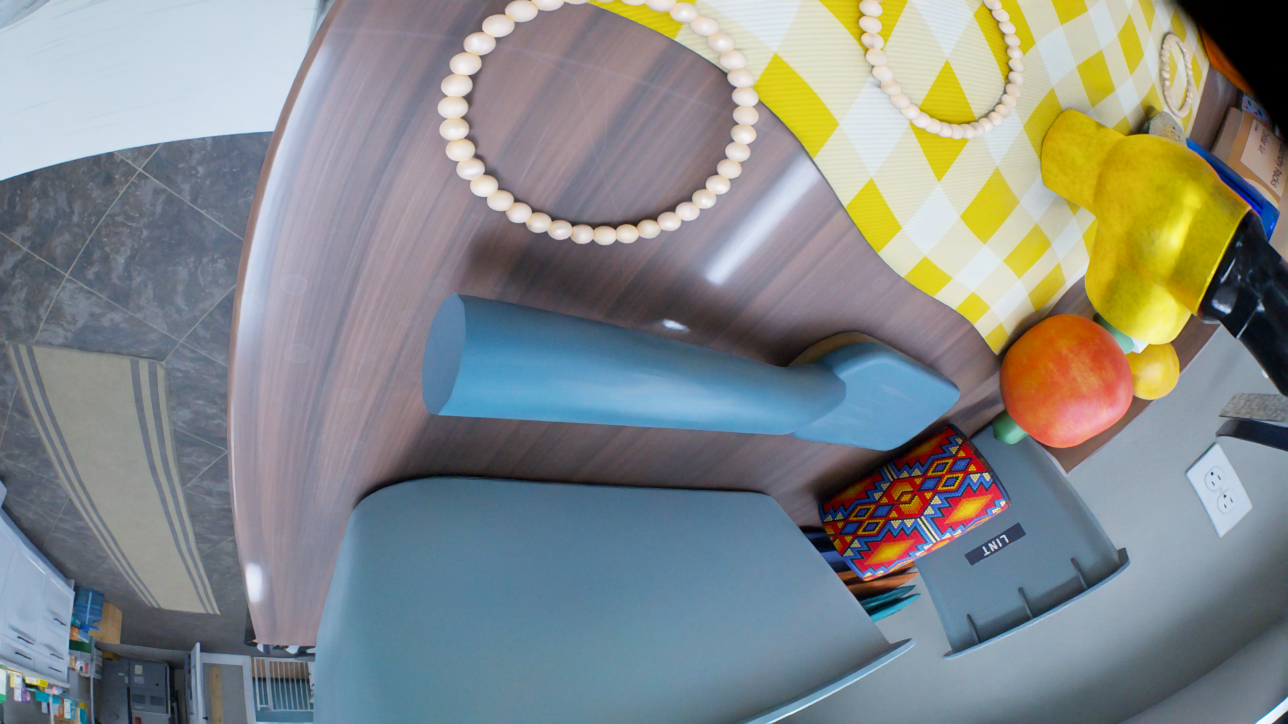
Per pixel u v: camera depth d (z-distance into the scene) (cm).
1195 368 22.8
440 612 13.1
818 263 12.7
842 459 25.9
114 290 88.5
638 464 20.8
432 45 6.1
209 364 118.9
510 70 6.9
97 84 11.6
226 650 415.3
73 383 105.8
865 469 28.5
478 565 15.0
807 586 20.5
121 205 71.3
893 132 8.6
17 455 119.8
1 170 12.1
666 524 20.4
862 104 7.9
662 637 15.2
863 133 8.6
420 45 6.0
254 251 9.0
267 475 16.1
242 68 15.0
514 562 15.6
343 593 15.4
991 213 11.2
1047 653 35.5
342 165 7.9
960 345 18.1
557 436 17.7
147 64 12.2
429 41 6.0
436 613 13.1
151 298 95.0
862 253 12.5
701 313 13.7
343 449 15.8
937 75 6.8
